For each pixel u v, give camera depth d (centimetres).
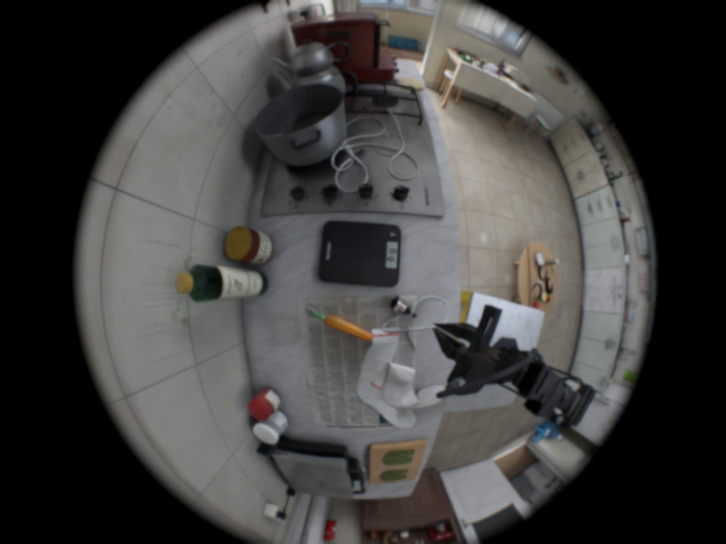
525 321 53.6
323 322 43.3
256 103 31.6
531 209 136.5
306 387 42.6
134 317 10.3
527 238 135.1
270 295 43.7
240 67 16.6
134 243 10.6
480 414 127.4
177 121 11.0
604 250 81.9
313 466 30.7
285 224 44.4
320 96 32.6
